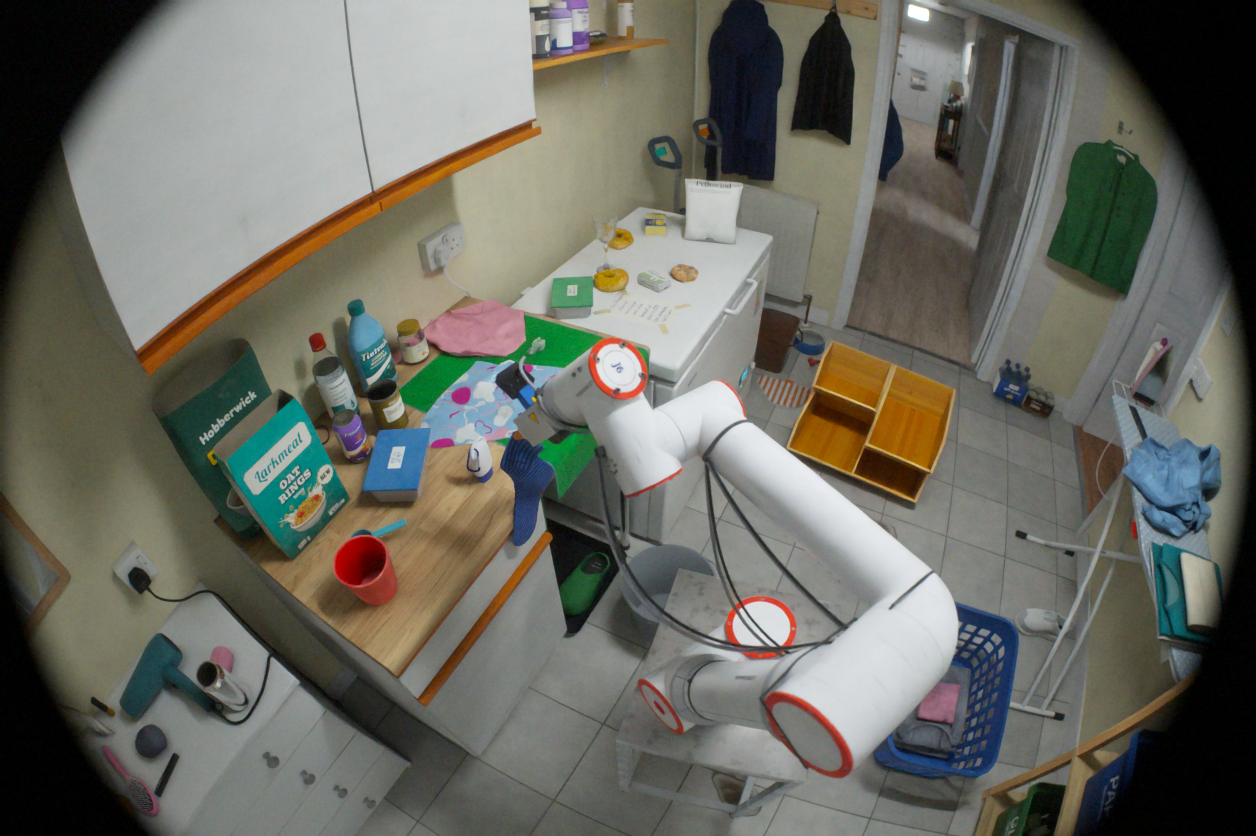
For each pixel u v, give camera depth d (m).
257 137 0.593
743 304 1.753
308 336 1.176
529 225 1.818
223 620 0.957
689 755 0.891
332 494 1.045
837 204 2.621
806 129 2.331
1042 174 1.942
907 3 6.542
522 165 1.657
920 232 4.207
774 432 2.505
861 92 2.158
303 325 1.151
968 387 2.731
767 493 0.647
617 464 0.699
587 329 1.512
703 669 0.742
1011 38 2.775
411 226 1.351
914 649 0.447
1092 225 1.799
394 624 0.900
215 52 0.457
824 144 2.439
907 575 0.526
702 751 0.896
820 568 1.991
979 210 4.288
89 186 0.383
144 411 0.814
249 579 1.181
